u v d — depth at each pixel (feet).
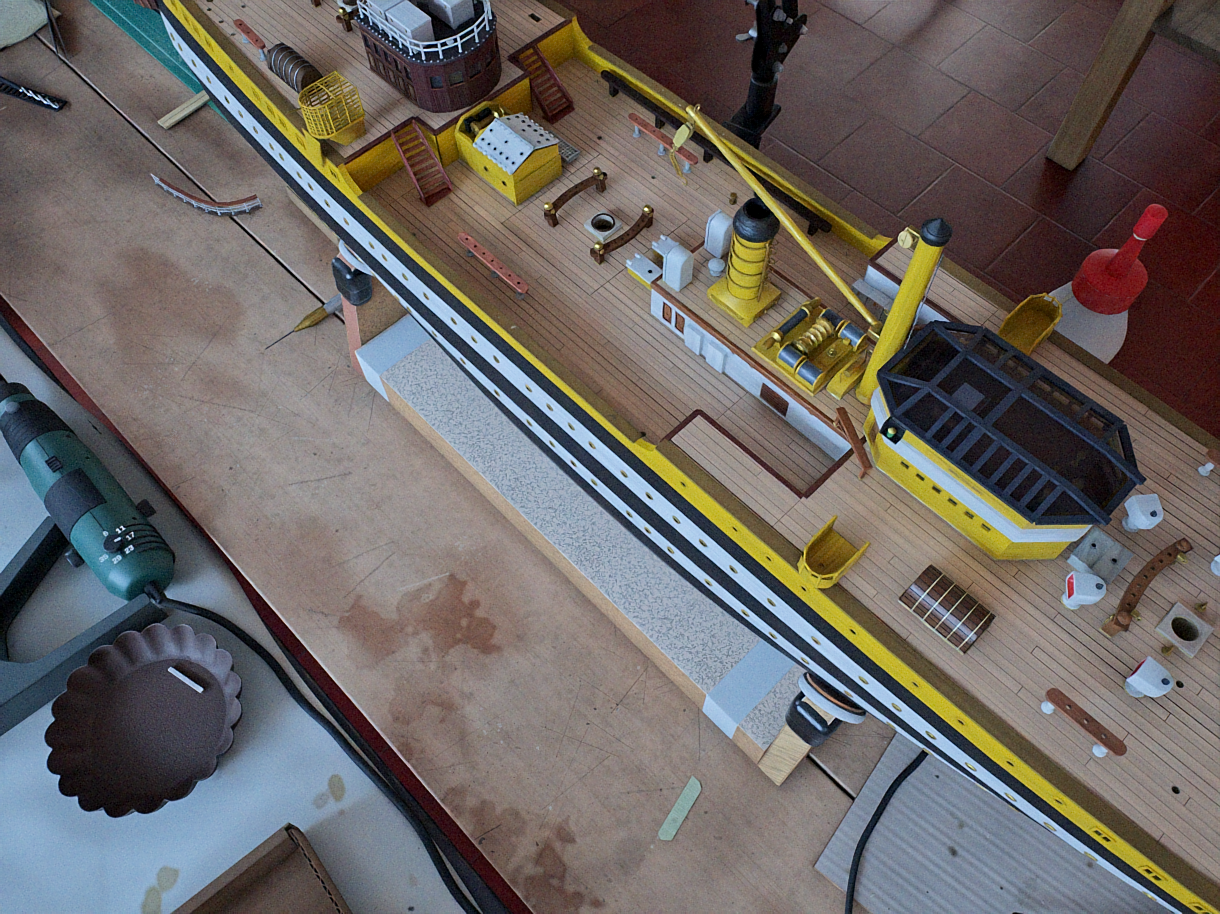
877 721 1.999
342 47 1.902
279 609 2.141
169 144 2.874
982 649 1.280
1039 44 6.869
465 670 2.066
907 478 1.375
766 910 1.827
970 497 1.284
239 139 2.880
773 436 1.549
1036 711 1.239
